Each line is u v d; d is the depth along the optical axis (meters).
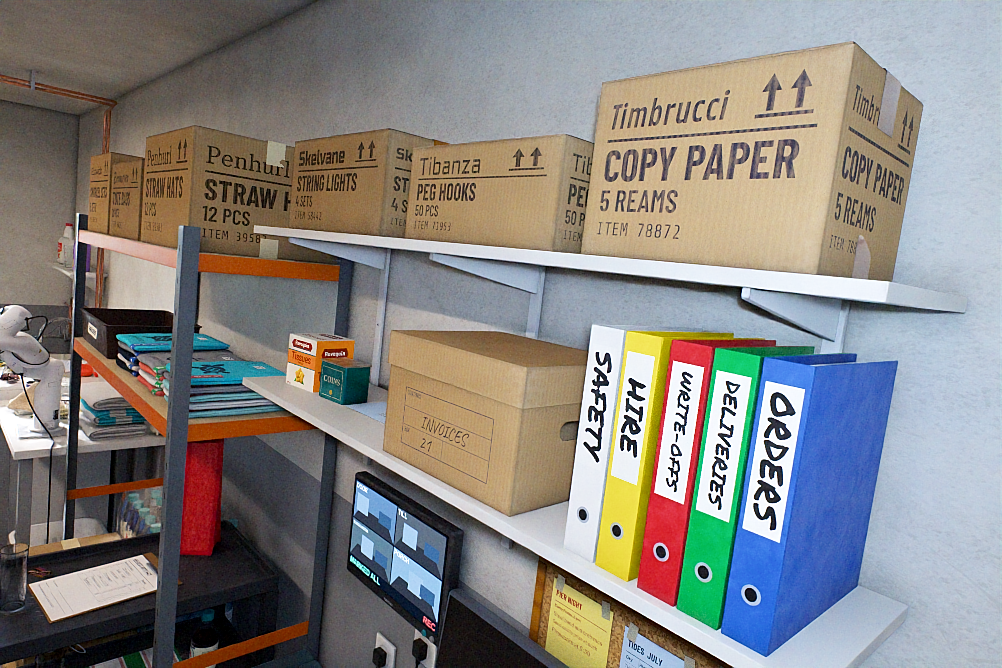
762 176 0.649
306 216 1.402
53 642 1.482
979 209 0.743
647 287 1.077
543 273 1.244
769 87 0.646
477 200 0.978
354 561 1.650
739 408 0.654
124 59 2.979
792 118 0.628
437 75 1.519
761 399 0.637
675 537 0.707
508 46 1.338
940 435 0.768
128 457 3.617
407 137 1.189
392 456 1.116
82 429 2.775
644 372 0.739
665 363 0.736
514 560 1.305
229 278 2.500
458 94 1.460
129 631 2.073
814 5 0.883
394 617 1.623
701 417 0.686
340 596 1.827
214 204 1.563
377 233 1.187
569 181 0.865
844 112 0.596
